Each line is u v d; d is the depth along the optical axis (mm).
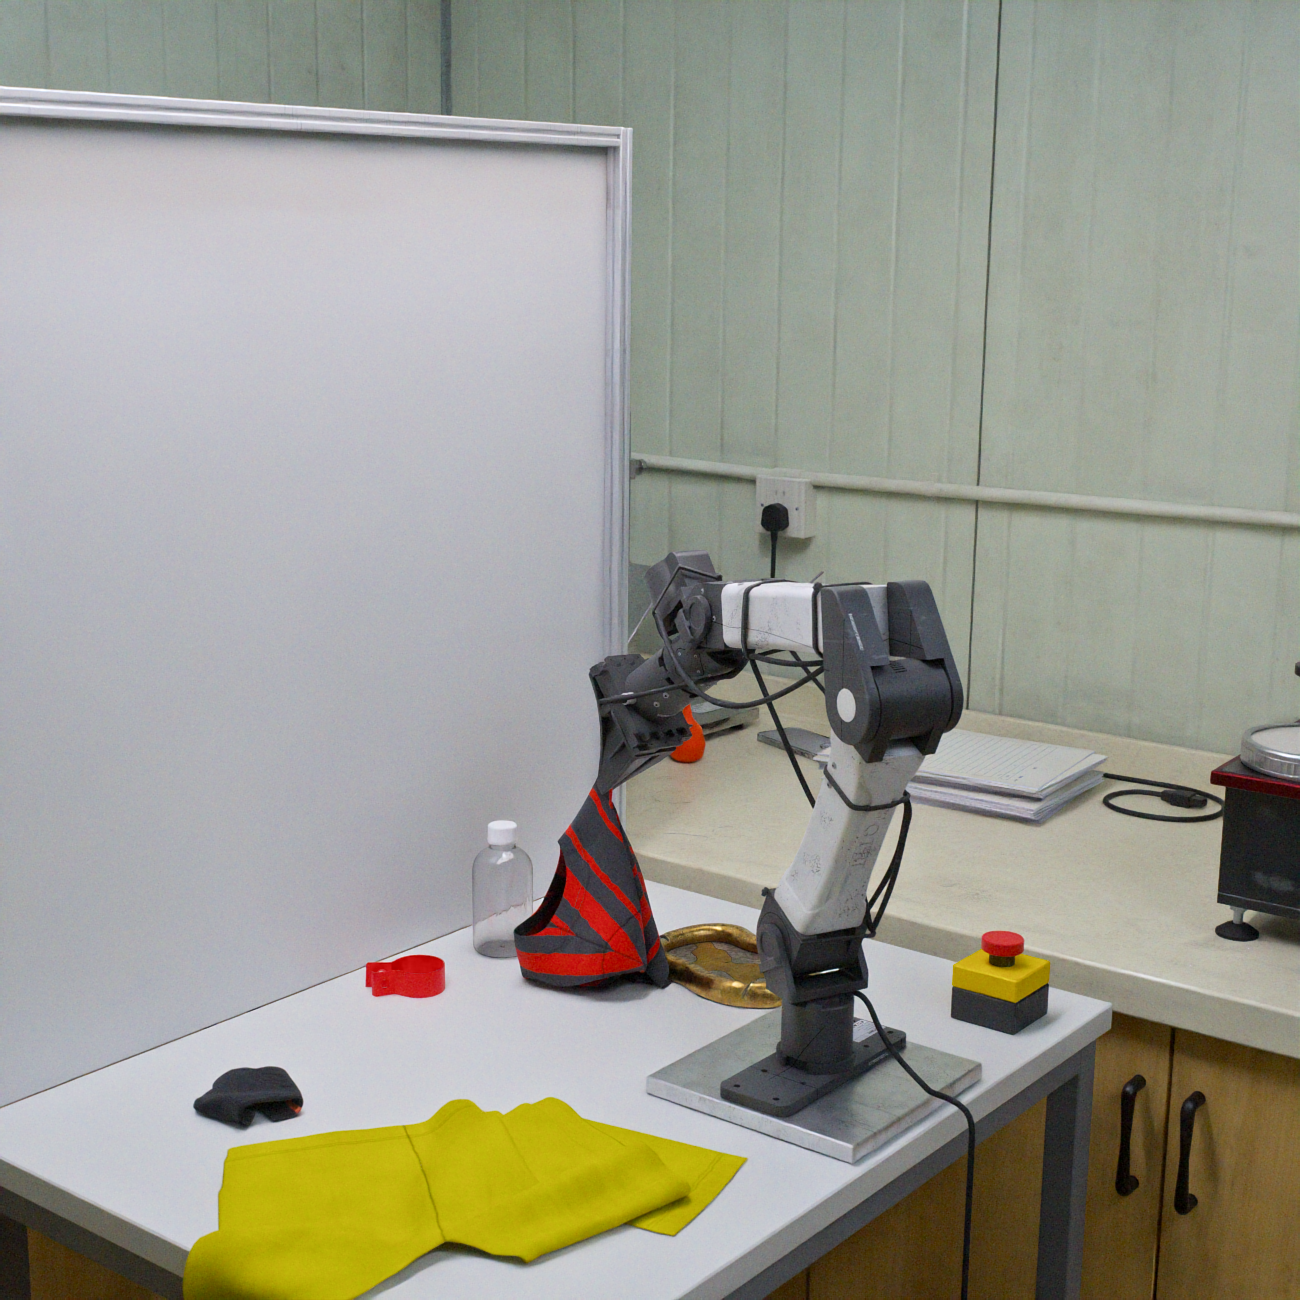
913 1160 1658
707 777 2641
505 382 2055
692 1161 1602
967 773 2500
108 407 1674
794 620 1664
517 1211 1480
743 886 2248
